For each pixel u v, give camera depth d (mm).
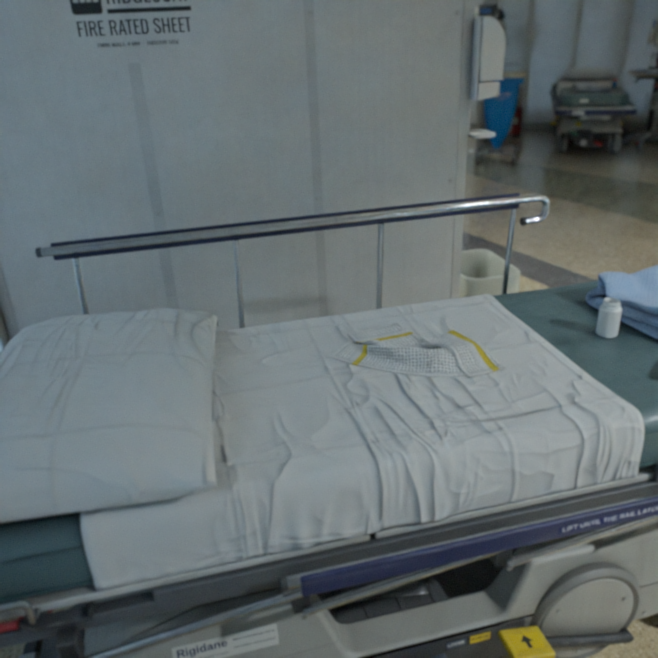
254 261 2406
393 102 2284
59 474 938
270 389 1321
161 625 1218
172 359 1185
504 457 1127
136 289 2340
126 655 1188
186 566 1048
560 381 1302
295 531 1072
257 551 1071
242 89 2143
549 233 4569
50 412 1018
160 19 1999
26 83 1984
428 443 1125
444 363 1355
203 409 1088
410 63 2241
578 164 6613
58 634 1015
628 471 1213
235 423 1213
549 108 8624
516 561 1154
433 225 2523
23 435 978
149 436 985
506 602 1353
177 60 2059
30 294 2254
